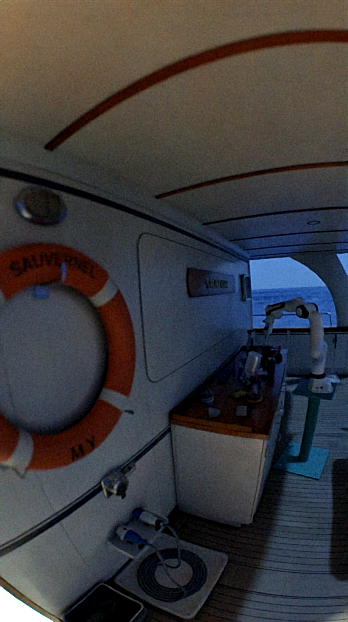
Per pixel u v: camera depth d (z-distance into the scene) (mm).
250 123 534
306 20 139
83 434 632
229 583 640
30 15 114
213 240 1962
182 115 512
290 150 655
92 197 808
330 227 1637
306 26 154
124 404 789
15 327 560
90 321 809
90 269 680
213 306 1881
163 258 1239
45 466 486
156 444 1131
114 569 699
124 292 974
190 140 642
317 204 1164
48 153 588
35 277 532
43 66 257
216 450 1120
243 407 1248
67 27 174
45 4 102
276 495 1318
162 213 1238
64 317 712
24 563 361
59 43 209
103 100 419
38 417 592
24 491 485
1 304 452
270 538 924
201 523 1175
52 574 424
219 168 838
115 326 798
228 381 1724
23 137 480
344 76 253
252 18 173
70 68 287
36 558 410
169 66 323
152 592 595
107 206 882
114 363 808
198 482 1196
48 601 326
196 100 448
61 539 532
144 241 1093
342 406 2383
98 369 830
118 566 728
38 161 578
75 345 746
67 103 399
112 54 274
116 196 927
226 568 758
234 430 1051
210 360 1818
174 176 904
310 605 318
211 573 720
